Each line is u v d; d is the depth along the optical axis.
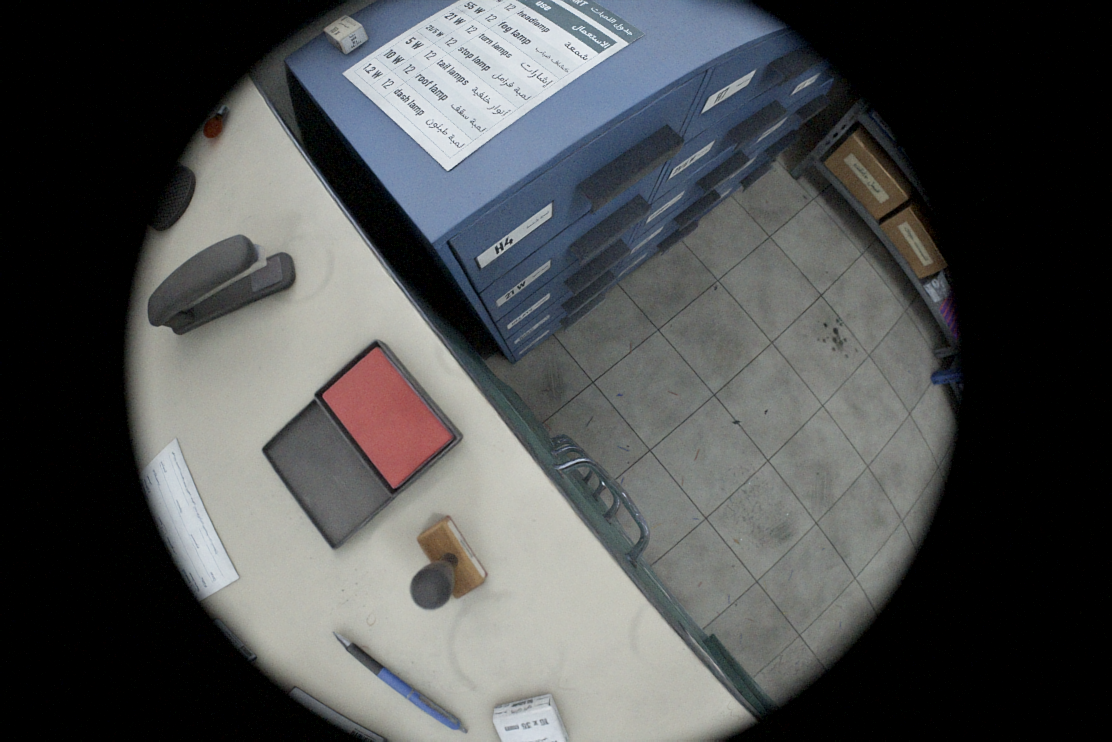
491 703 0.266
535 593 0.280
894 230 1.139
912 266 1.154
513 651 0.273
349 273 0.320
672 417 1.236
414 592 0.211
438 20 0.388
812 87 0.735
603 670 0.270
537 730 0.246
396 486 0.280
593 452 1.221
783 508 1.186
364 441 0.284
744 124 0.639
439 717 0.255
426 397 0.287
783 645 1.113
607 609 0.277
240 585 0.280
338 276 0.319
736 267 1.311
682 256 1.318
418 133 0.361
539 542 0.286
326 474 0.291
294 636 0.274
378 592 0.280
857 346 1.265
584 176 0.434
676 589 1.153
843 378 1.248
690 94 0.421
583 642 0.274
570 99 0.367
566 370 1.262
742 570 1.158
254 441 0.299
